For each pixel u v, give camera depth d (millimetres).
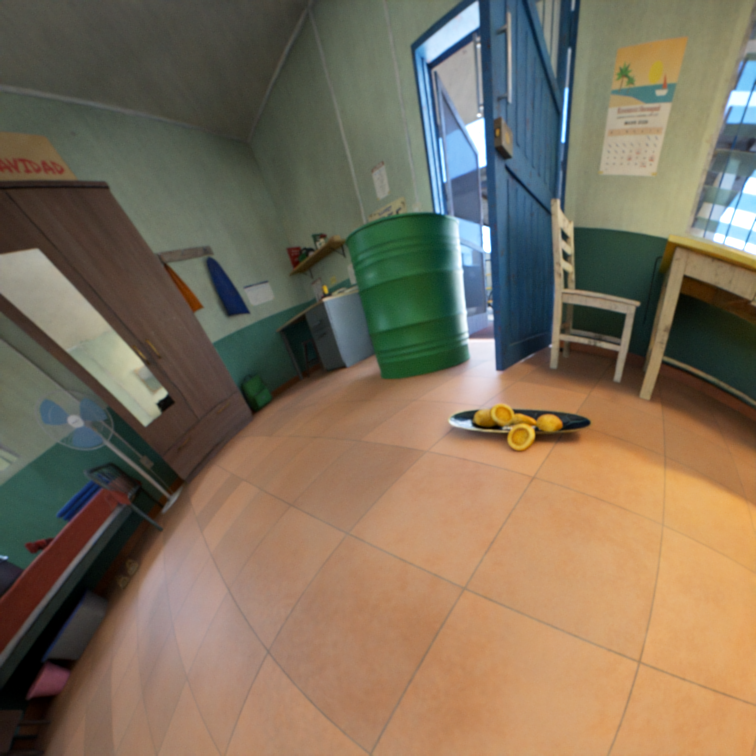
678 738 300
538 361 1119
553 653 384
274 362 1383
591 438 673
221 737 265
